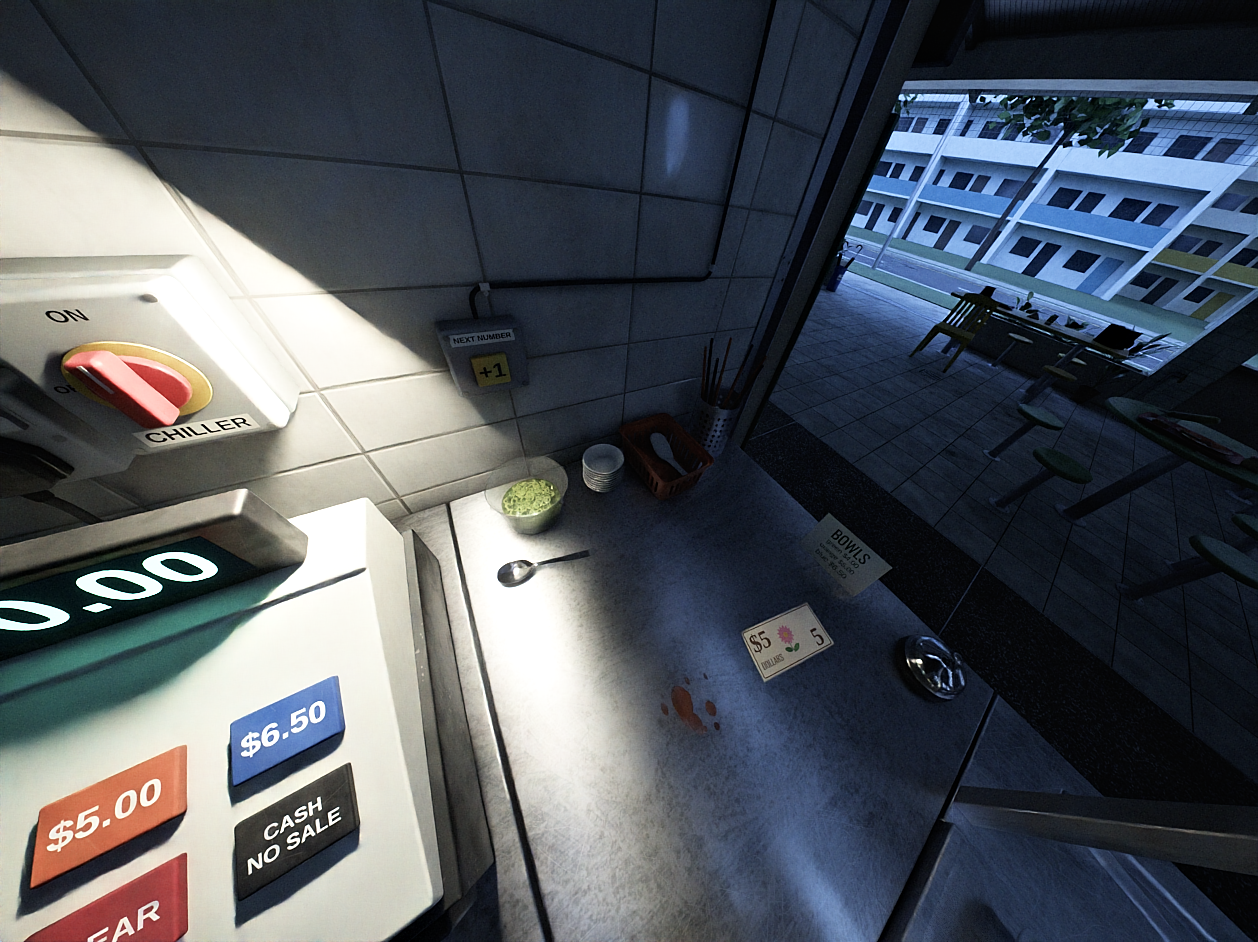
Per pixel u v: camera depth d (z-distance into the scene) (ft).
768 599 1.555
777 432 7.410
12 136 0.520
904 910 0.871
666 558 1.641
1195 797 3.266
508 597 1.387
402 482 1.473
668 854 0.909
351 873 0.579
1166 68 9.055
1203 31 8.379
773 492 2.101
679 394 2.191
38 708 0.557
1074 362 11.538
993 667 4.109
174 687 0.629
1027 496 7.073
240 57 0.599
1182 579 4.758
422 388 1.246
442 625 1.169
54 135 0.542
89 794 0.518
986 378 12.557
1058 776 1.161
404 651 0.878
